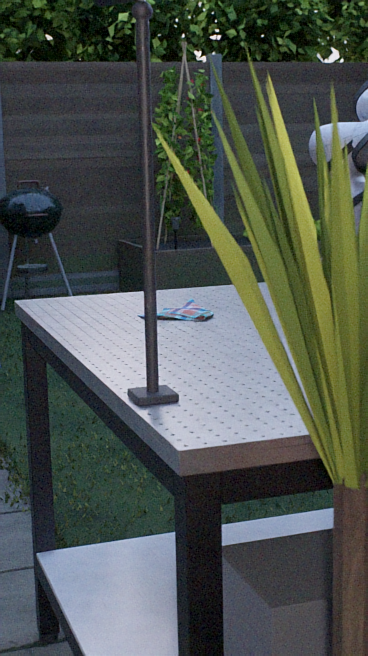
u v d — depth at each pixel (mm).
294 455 1257
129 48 8293
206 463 1220
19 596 2696
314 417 955
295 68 8147
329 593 1668
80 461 3811
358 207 2336
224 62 7935
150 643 1956
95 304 2255
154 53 8231
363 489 953
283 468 1267
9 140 7479
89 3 8017
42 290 7760
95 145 7701
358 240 981
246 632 1738
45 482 2371
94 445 4004
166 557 2351
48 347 2023
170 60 8312
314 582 1710
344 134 2330
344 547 967
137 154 7825
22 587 2749
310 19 8624
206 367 1626
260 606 1665
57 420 4367
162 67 7774
